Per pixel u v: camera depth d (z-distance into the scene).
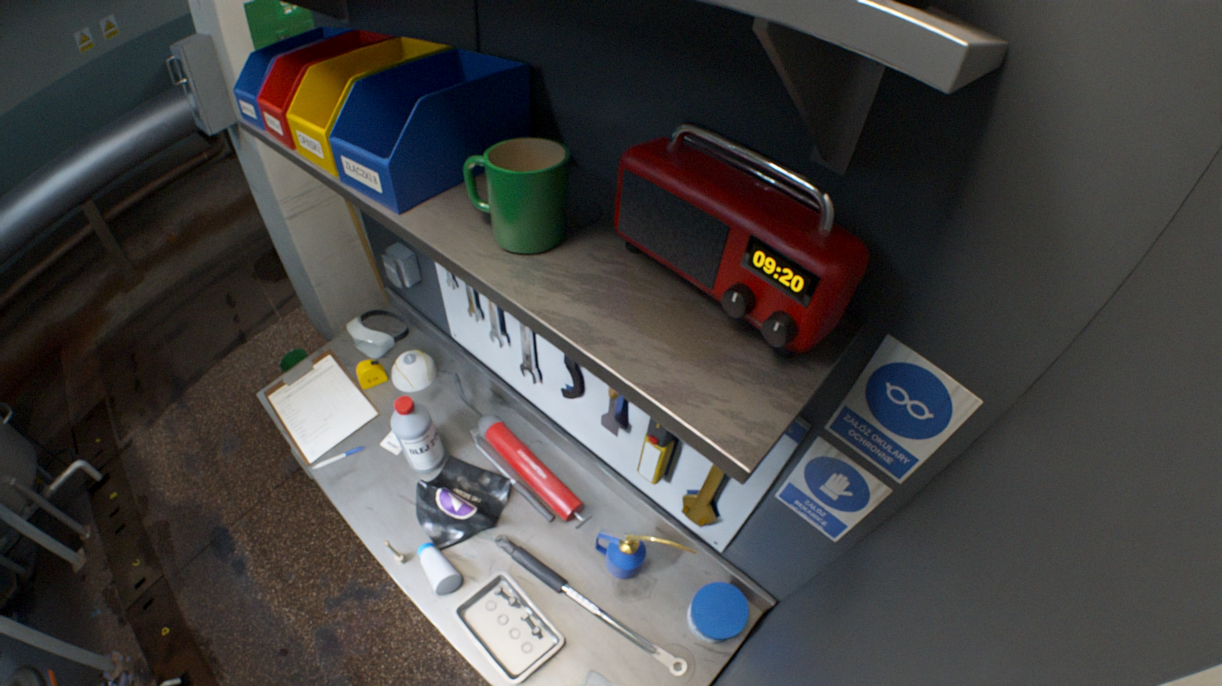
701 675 0.924
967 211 0.335
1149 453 0.161
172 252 2.927
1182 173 0.185
